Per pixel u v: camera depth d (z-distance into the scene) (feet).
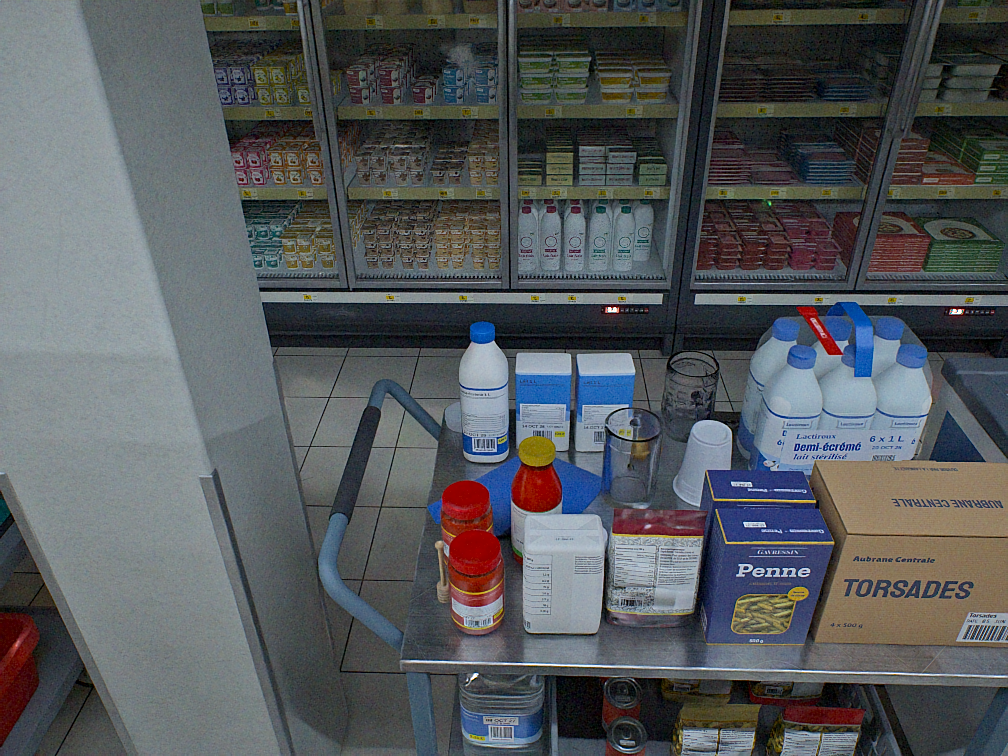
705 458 4.511
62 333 3.071
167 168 3.011
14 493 3.545
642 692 5.351
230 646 4.080
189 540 3.667
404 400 4.720
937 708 5.210
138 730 4.534
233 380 3.686
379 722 6.031
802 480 3.395
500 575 3.366
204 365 3.363
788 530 3.143
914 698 5.525
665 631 3.500
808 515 3.213
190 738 4.555
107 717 6.106
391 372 10.216
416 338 10.627
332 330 10.295
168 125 3.016
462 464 4.503
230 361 3.648
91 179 2.720
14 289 2.972
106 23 2.578
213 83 3.428
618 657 3.390
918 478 3.334
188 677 4.240
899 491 3.268
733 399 9.572
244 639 4.044
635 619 3.479
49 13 2.431
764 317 9.984
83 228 2.823
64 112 2.597
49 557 3.771
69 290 2.964
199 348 3.311
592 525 3.302
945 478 3.331
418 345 10.686
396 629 3.532
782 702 5.196
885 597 3.263
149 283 2.933
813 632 3.443
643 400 9.587
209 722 4.460
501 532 4.027
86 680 6.273
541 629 3.465
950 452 5.073
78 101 2.575
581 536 3.249
